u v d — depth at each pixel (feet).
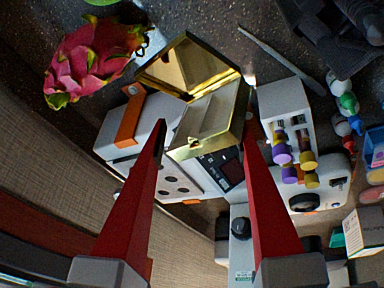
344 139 1.000
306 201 1.412
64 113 1.155
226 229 2.171
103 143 1.020
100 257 0.239
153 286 1.567
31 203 0.945
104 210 1.355
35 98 1.003
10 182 0.873
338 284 2.812
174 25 0.820
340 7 0.297
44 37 0.867
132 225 0.278
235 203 1.640
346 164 1.238
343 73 0.337
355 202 1.926
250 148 0.364
